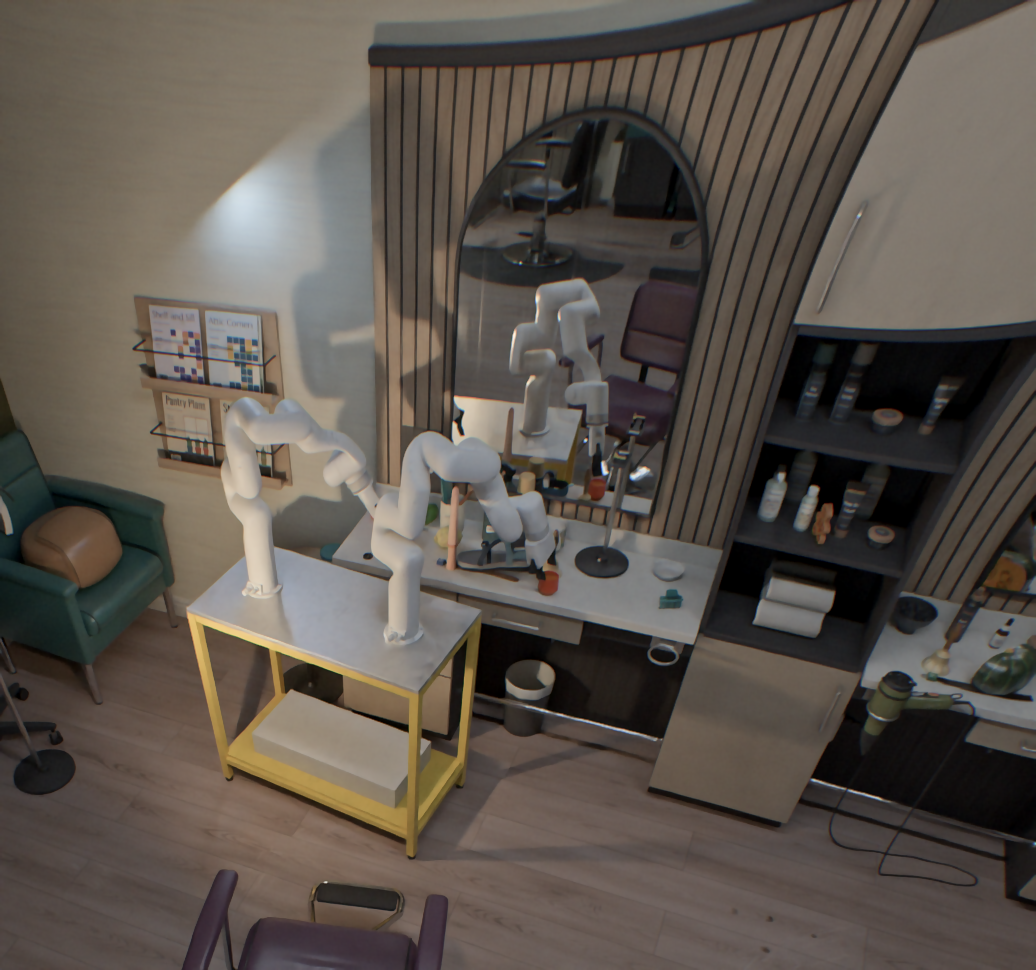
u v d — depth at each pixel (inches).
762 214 85.63
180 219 110.85
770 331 92.08
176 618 163.72
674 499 110.63
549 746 140.36
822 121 81.11
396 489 126.31
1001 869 120.96
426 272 102.64
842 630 106.13
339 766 126.45
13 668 157.90
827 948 114.86
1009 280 73.08
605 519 116.92
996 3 68.43
